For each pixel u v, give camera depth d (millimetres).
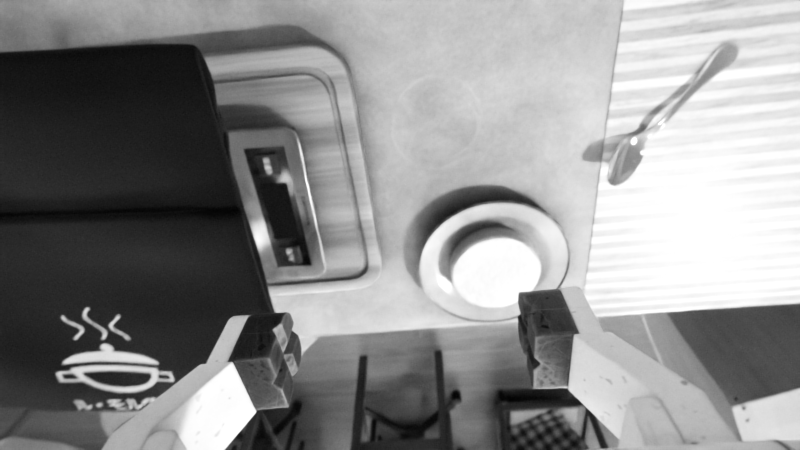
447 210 448
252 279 309
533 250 445
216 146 268
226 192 283
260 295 315
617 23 357
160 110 255
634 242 467
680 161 418
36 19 357
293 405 2154
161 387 368
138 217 289
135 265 312
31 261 309
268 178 383
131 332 341
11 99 244
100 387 372
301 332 539
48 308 332
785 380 975
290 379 111
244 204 397
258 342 103
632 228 458
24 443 456
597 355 90
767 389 979
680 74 376
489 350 1983
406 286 500
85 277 318
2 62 239
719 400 1091
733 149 412
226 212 291
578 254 476
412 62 372
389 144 411
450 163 421
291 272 437
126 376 366
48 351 352
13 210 290
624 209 446
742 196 438
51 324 340
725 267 484
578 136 406
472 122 400
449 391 2131
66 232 295
